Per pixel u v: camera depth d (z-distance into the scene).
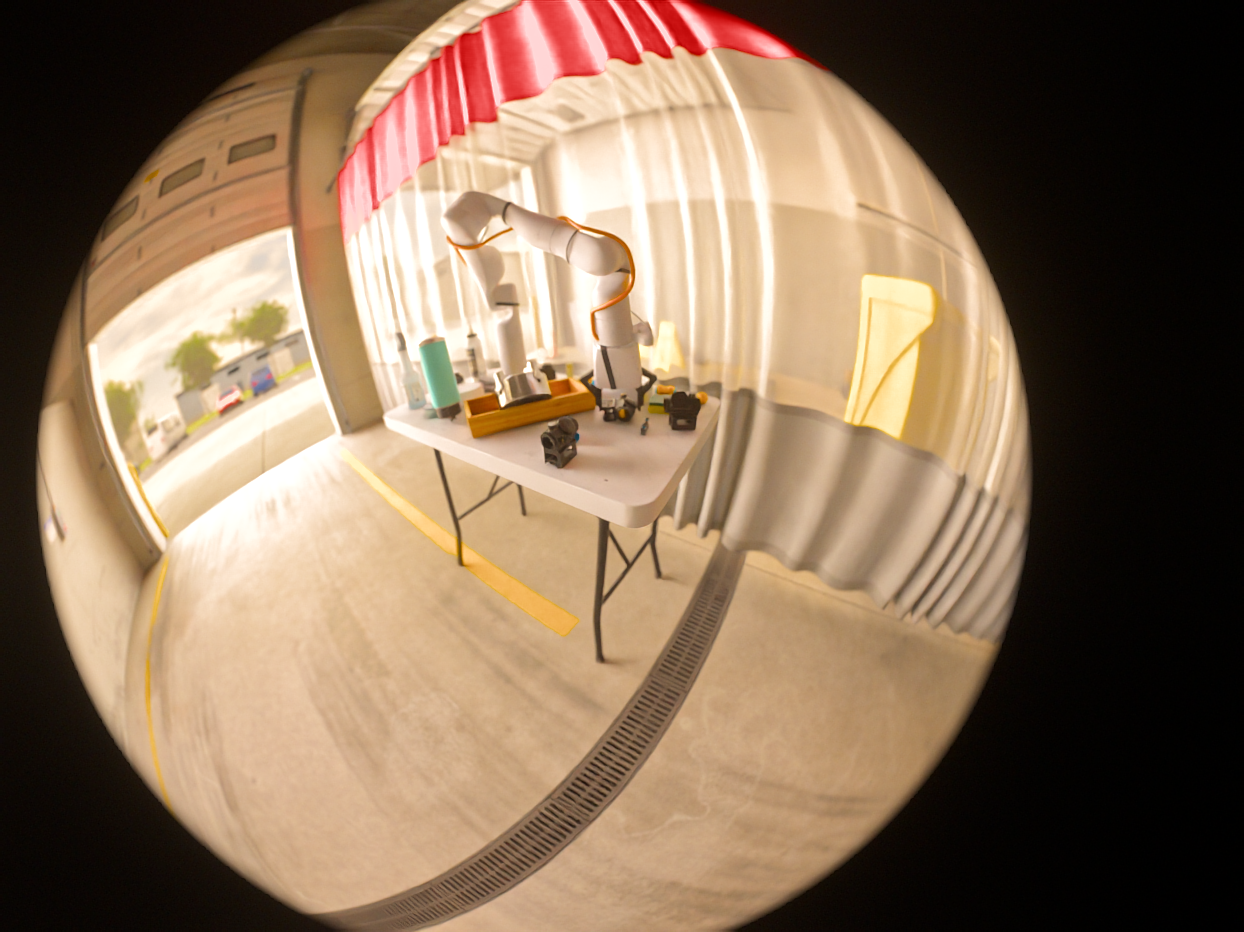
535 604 1.134
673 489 0.500
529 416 0.705
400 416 0.936
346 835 0.317
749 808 0.320
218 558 1.479
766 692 0.630
